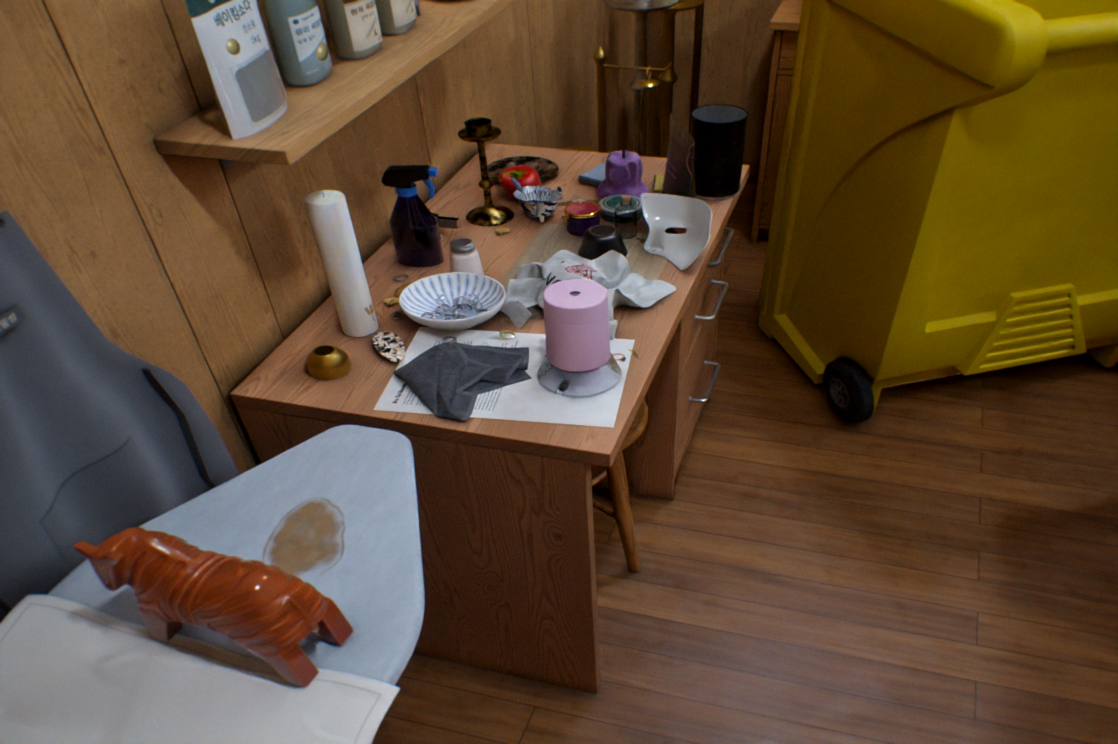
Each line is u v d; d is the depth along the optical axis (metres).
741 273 3.182
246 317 1.509
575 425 1.397
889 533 2.227
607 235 1.746
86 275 1.178
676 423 2.135
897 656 1.955
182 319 1.365
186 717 0.994
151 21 1.190
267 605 0.967
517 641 1.831
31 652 1.067
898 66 1.928
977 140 1.927
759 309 3.004
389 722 1.867
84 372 1.160
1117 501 2.288
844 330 2.477
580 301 1.350
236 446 1.559
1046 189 2.080
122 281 1.238
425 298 1.652
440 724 1.860
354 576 1.143
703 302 2.137
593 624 1.708
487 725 1.855
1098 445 2.450
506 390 1.468
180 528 1.215
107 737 0.978
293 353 1.565
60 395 1.122
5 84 1.015
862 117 2.100
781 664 1.948
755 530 2.247
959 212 2.063
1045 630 1.995
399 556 1.166
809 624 2.026
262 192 1.479
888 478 2.375
